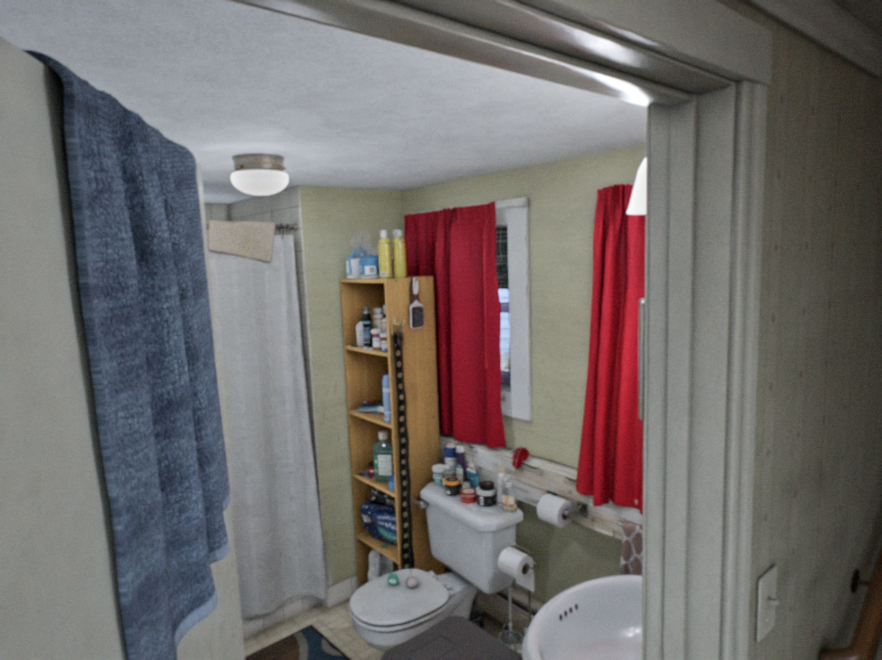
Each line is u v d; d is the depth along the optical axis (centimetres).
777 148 87.2
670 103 80.5
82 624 58.9
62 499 56.5
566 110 152.6
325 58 106.7
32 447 51.8
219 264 263.1
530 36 56.7
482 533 240.4
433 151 204.2
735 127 77.7
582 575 250.7
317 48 101.5
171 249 80.9
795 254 95.0
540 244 247.6
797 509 105.1
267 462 283.7
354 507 310.2
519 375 263.0
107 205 64.3
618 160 214.9
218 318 265.5
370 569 309.7
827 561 119.0
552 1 50.3
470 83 125.5
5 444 47.9
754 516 92.5
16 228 51.3
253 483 278.5
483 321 272.0
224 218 348.4
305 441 289.9
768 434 93.6
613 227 206.9
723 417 82.9
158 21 87.9
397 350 268.4
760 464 92.4
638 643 167.4
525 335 257.4
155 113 140.1
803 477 105.8
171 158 94.7
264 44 98.7
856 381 122.3
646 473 94.1
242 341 271.3
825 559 118.0
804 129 93.4
